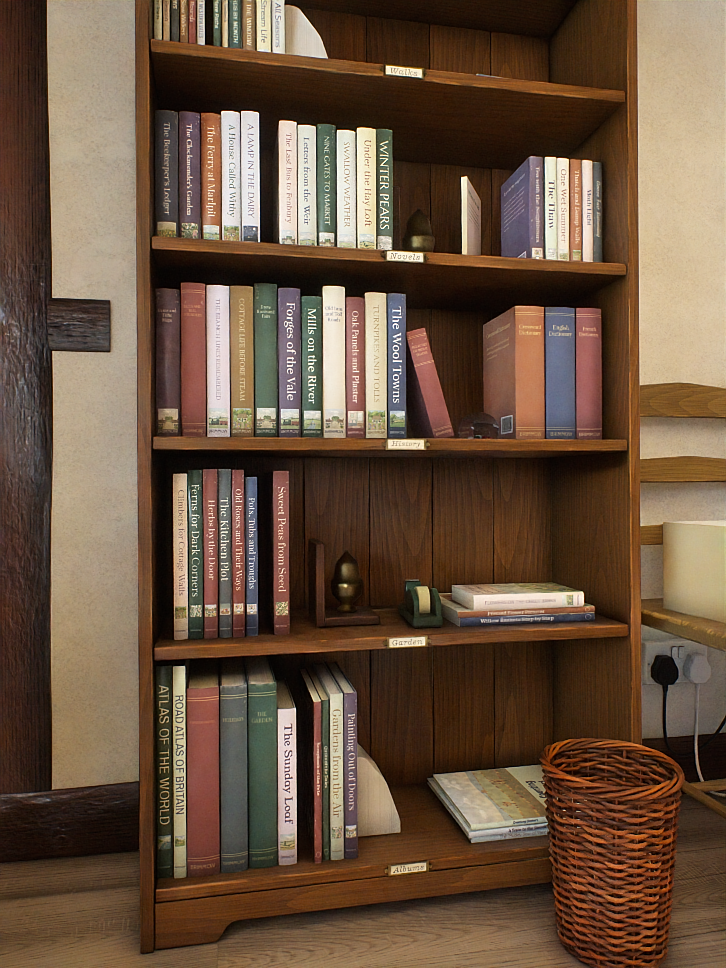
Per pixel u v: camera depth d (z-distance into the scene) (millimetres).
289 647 1099
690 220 1584
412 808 1321
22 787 1309
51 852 1318
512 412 1253
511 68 1476
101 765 1341
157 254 1087
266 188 1378
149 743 1055
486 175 1465
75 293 1334
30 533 1313
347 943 1076
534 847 1179
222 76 1128
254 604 1139
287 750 1127
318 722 1132
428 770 1438
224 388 1141
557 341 1248
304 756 1259
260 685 1118
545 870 1181
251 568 1138
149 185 1058
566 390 1251
